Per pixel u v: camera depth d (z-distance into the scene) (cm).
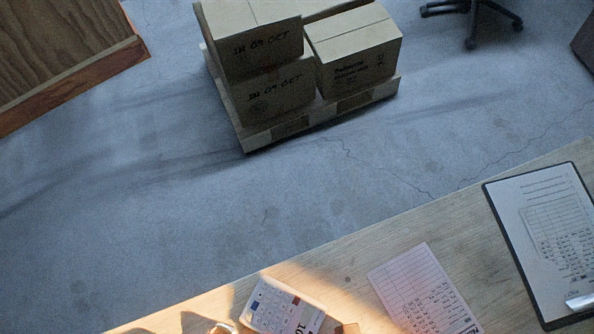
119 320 168.9
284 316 81.4
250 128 190.0
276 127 202.3
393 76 198.8
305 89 184.8
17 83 192.3
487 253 86.5
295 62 167.2
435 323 81.0
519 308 81.4
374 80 197.4
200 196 190.9
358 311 82.8
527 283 83.1
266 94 176.4
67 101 217.6
